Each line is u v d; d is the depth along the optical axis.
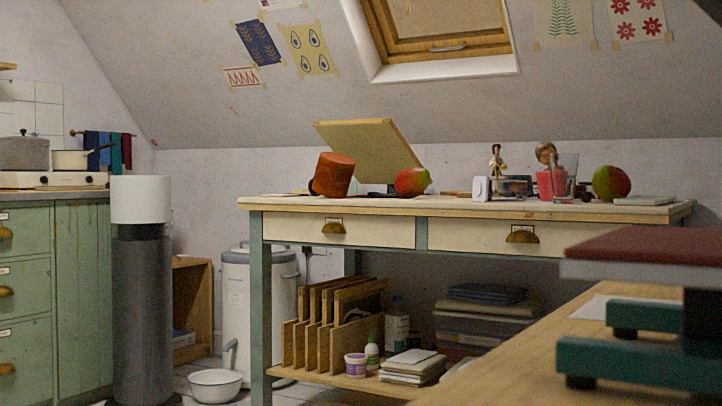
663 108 2.544
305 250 3.432
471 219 2.210
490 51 2.818
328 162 2.458
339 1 2.775
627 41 2.422
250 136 3.555
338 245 2.472
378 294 2.957
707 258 0.542
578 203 2.122
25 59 3.281
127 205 2.787
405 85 2.939
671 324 0.782
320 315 2.778
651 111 2.572
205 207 3.789
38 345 2.705
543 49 2.571
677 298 1.076
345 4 2.803
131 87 3.661
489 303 2.718
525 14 2.504
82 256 2.866
